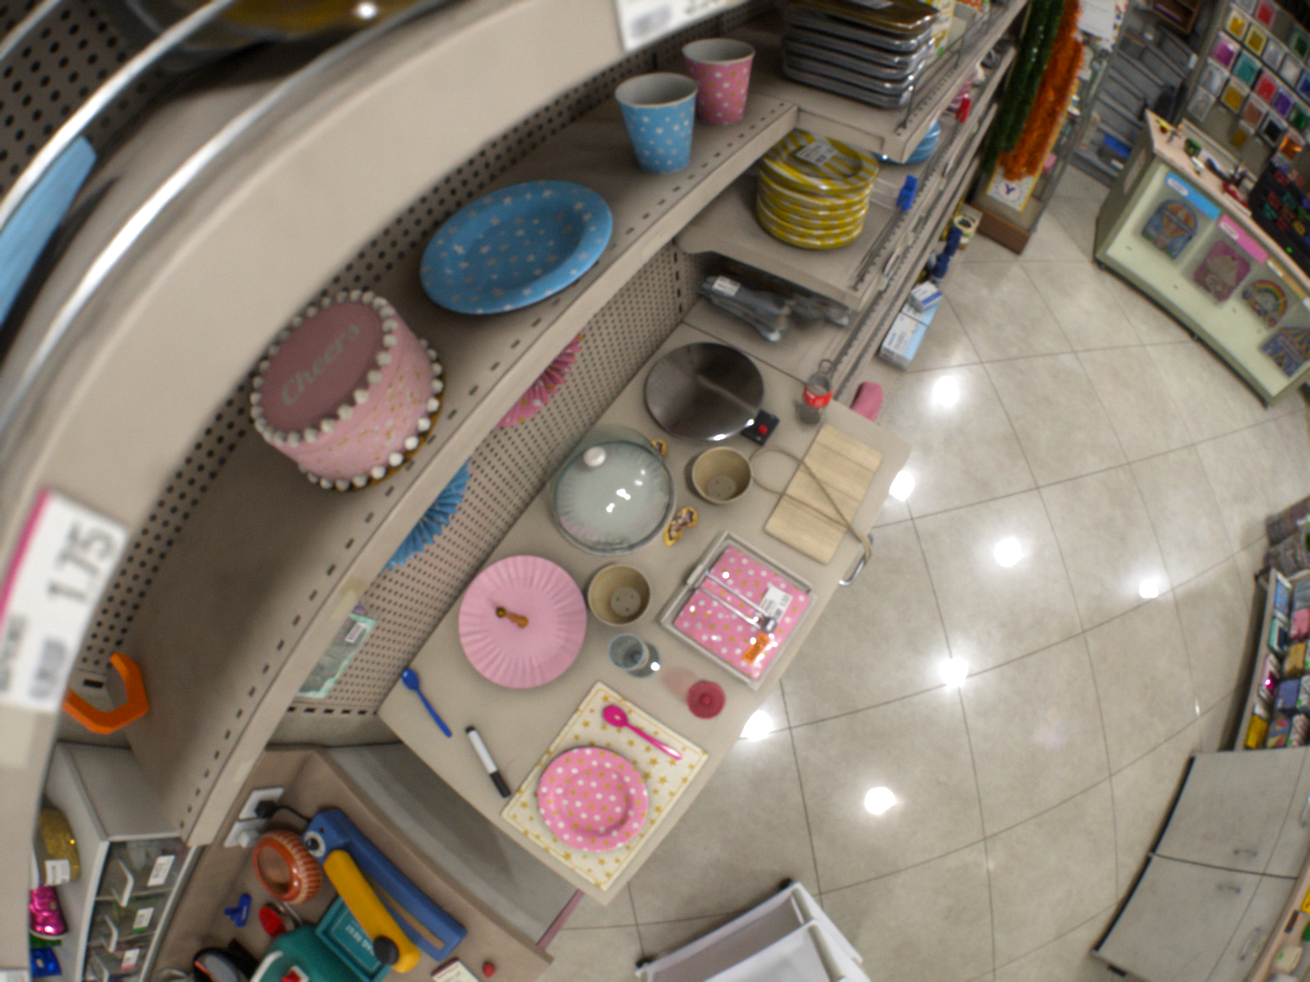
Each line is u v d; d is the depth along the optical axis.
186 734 0.303
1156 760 1.295
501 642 0.870
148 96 0.162
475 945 0.660
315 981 0.521
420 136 0.090
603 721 0.819
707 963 1.123
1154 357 1.928
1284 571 1.306
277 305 0.086
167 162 0.089
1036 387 1.923
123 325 0.057
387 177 0.090
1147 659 1.454
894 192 0.828
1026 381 1.937
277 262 0.080
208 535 0.369
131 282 0.062
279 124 0.075
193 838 0.270
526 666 0.852
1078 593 1.598
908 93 0.483
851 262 0.765
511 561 0.911
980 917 1.220
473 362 0.398
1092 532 1.672
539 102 0.109
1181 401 1.825
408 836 0.787
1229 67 0.982
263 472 0.385
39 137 0.102
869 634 1.652
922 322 1.792
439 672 0.873
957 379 1.967
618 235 0.436
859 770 1.493
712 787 1.525
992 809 1.372
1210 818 0.926
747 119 0.499
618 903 1.397
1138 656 1.466
